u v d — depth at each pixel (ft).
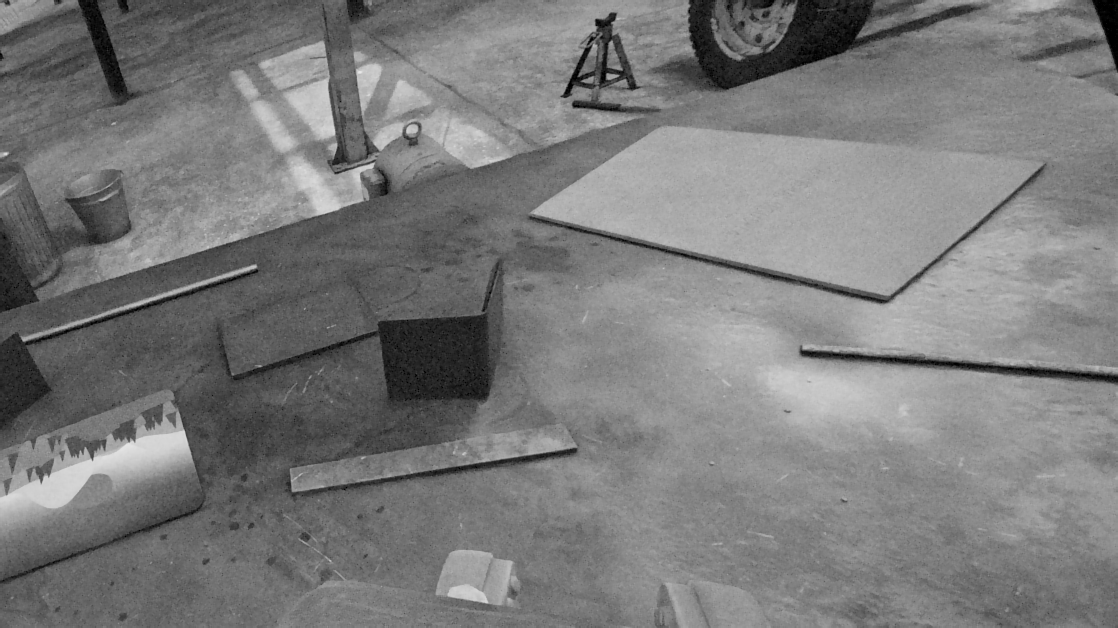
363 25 14.702
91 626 1.492
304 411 1.819
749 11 7.091
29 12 43.869
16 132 17.311
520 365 1.695
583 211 2.103
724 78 7.396
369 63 12.449
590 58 9.406
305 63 13.805
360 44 13.619
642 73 8.519
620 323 1.697
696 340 1.576
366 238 2.429
